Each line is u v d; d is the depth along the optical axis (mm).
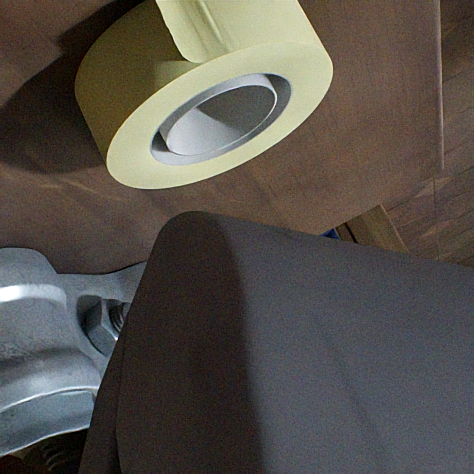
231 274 79
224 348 68
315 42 199
